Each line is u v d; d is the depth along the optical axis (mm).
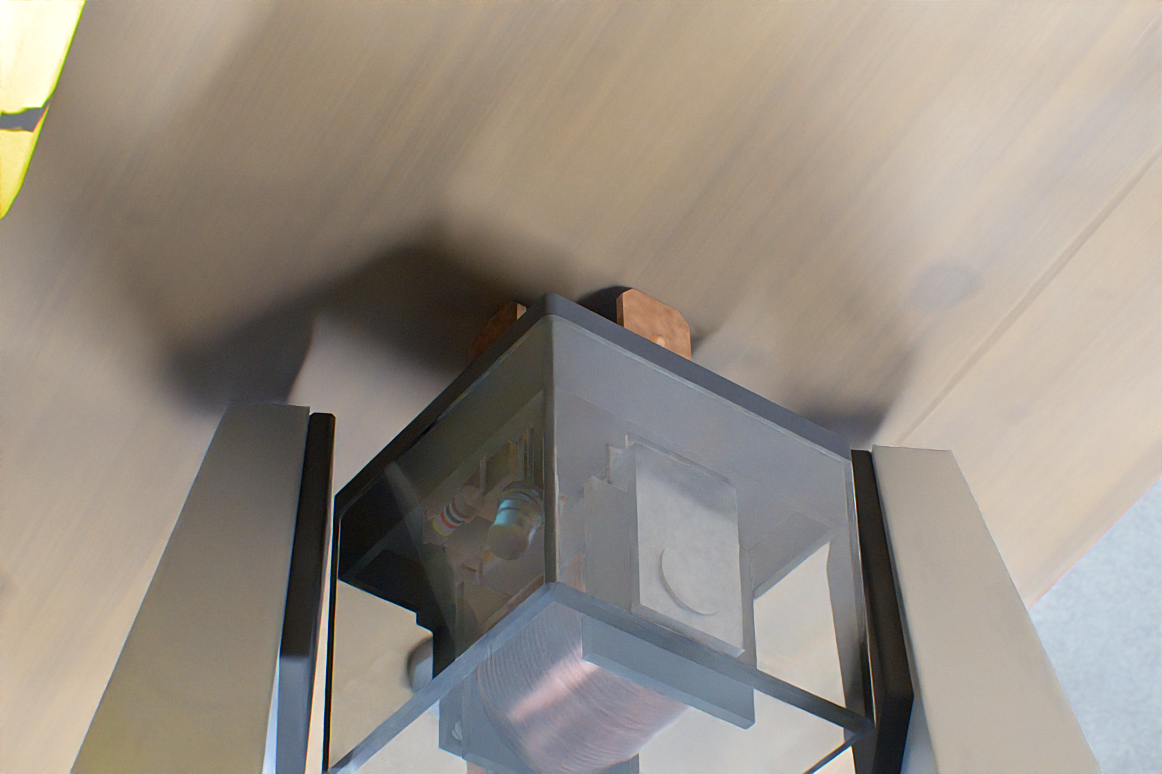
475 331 228
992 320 229
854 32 207
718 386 216
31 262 221
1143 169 217
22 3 167
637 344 212
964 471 242
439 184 217
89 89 209
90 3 203
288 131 212
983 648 207
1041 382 235
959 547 219
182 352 229
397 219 219
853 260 224
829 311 228
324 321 227
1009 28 207
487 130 213
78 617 254
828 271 225
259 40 206
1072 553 251
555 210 219
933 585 213
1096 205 220
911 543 218
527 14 205
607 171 216
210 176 215
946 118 213
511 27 206
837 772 274
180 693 193
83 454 238
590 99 211
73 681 261
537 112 212
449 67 208
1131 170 217
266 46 206
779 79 210
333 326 228
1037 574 253
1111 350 232
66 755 269
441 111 211
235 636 199
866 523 222
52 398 233
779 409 219
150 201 217
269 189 217
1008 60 209
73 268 222
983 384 235
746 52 208
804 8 205
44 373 231
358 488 222
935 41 207
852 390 235
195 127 212
